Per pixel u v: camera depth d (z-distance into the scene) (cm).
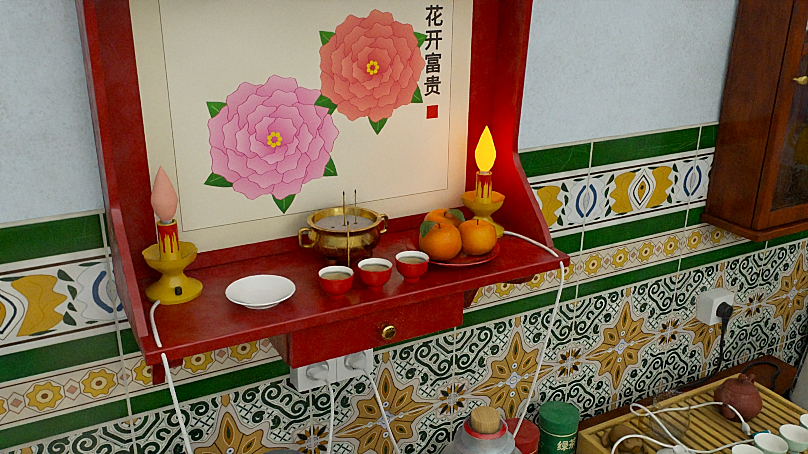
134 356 107.6
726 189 151.9
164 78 95.6
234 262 108.6
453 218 111.1
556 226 139.1
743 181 148.0
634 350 162.2
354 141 111.5
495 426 99.3
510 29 114.2
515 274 107.8
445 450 104.4
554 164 133.9
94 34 83.9
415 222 121.7
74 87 93.2
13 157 92.5
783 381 175.4
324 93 106.8
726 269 168.5
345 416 129.8
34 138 93.0
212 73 98.3
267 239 110.0
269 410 121.8
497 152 122.6
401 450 138.8
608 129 138.6
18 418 102.5
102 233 99.8
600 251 146.9
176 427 114.7
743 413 145.8
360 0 104.8
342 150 111.1
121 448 111.4
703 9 140.2
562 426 141.6
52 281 98.7
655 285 158.4
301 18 101.6
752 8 140.1
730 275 170.0
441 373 137.3
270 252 110.9
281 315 93.4
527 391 150.0
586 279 147.6
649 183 147.3
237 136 102.7
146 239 101.4
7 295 96.6
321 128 108.3
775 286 180.1
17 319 98.2
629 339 160.1
